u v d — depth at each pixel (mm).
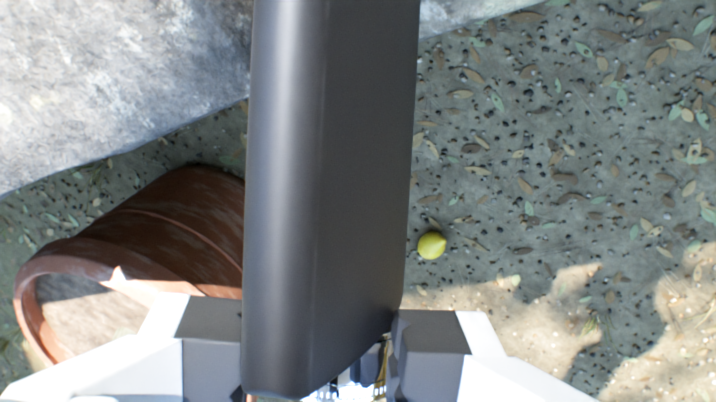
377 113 90
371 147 89
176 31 423
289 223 74
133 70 454
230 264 1310
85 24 442
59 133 518
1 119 531
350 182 83
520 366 91
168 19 419
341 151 80
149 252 1208
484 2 352
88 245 1172
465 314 106
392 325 110
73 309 1336
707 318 1362
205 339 91
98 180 1650
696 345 1415
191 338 90
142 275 1138
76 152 525
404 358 95
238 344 91
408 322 102
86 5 431
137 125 485
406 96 106
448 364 94
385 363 115
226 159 1495
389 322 107
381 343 113
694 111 1098
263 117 73
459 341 97
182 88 451
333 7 75
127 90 467
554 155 1237
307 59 72
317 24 73
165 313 96
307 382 78
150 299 1127
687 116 1108
